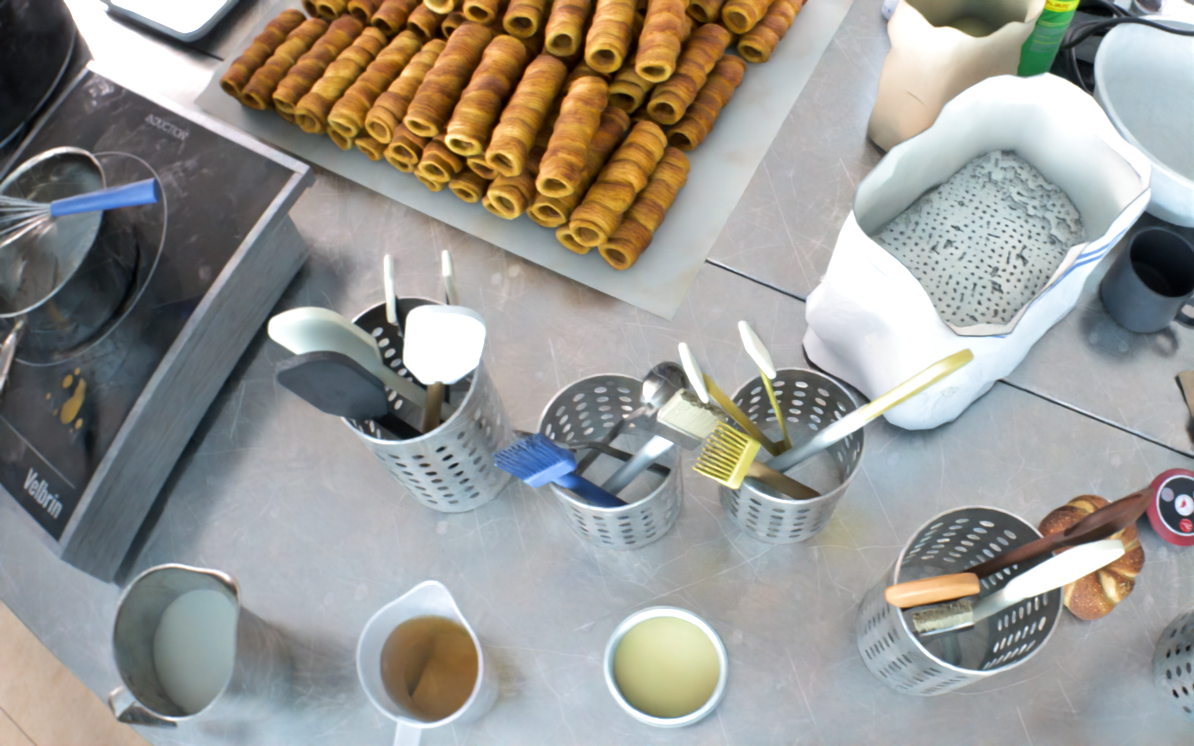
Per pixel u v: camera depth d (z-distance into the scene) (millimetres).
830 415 784
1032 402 889
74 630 641
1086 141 850
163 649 588
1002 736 723
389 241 901
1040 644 597
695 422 666
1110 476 857
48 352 677
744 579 774
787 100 1046
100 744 1223
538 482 644
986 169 900
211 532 722
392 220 914
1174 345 939
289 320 561
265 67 902
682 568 773
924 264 850
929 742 716
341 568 729
